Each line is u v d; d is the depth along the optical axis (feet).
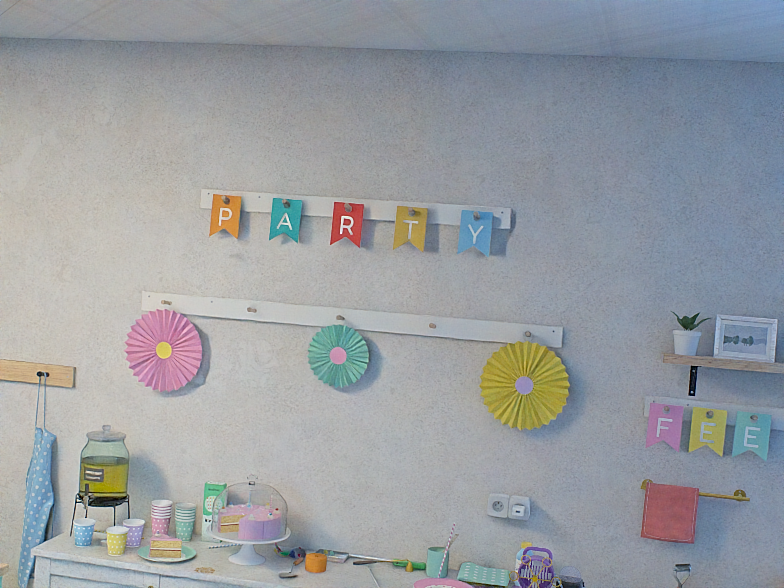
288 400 11.935
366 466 11.764
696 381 10.992
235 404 12.070
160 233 12.206
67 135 12.421
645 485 11.118
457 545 11.572
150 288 12.251
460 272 11.483
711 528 11.000
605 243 11.150
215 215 11.900
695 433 10.864
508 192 11.350
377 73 11.617
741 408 10.848
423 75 11.510
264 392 11.992
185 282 12.158
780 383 10.817
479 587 10.905
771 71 10.752
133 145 12.248
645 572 11.154
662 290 11.040
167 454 12.263
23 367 12.559
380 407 11.712
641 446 11.128
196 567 10.939
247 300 11.944
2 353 12.678
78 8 10.631
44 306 12.544
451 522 11.579
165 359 12.092
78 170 12.403
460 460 11.539
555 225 11.255
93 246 12.389
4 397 12.689
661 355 10.909
